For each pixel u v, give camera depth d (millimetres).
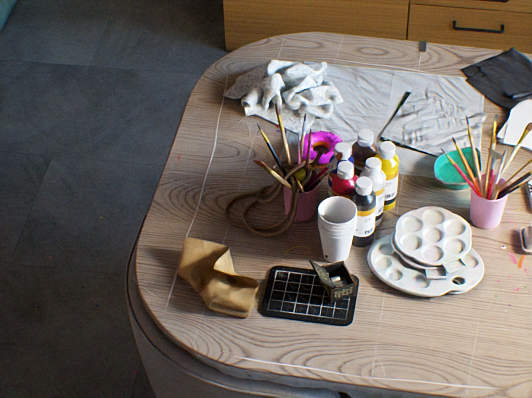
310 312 2195
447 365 2103
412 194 2423
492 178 2265
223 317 2194
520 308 2196
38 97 3846
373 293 2230
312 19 3854
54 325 3143
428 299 2217
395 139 2541
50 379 3012
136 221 3423
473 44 3827
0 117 3776
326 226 2208
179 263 2275
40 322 3151
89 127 3731
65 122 3751
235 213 2393
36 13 4193
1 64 3980
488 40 3806
